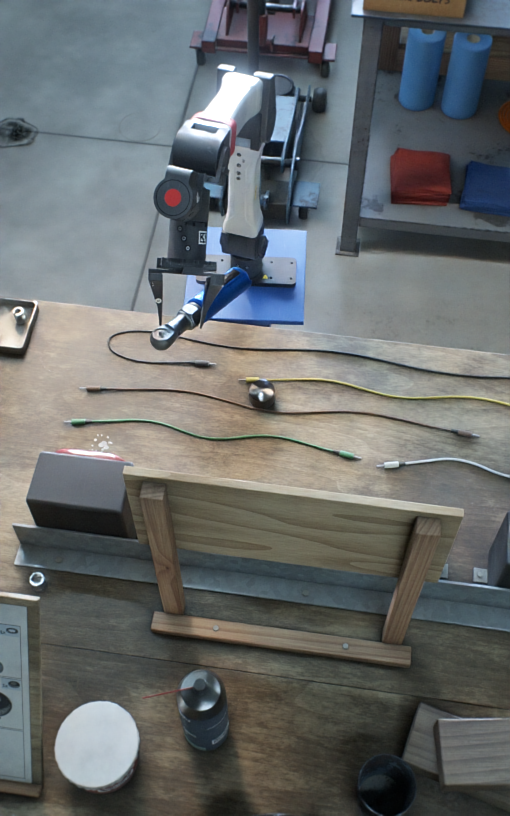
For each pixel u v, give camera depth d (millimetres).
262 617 1518
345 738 1420
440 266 3036
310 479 1650
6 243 3079
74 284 2991
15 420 1711
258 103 1562
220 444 1686
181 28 3658
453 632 1507
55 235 3098
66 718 1360
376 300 2962
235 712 1440
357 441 1690
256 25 2476
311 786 1385
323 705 1446
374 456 1674
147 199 3185
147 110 3415
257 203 1776
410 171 2965
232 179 1708
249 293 1920
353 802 1373
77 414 1718
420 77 3069
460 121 3156
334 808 1369
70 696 1452
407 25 2372
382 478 1651
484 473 1658
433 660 1483
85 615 1519
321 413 1721
